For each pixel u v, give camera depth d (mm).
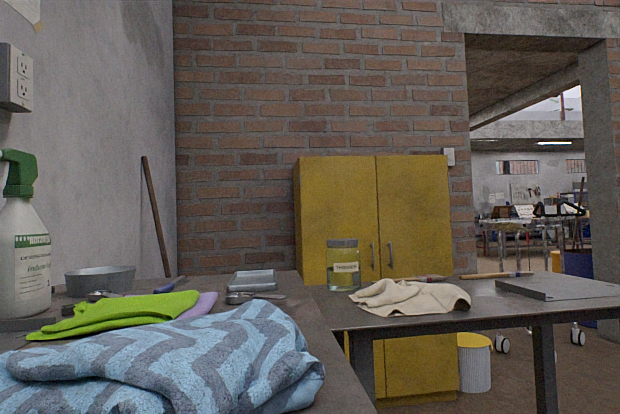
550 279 998
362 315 712
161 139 1914
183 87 2217
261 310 425
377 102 2389
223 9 2274
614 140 2621
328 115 2338
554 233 9832
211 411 219
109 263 1242
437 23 2473
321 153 2316
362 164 1894
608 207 2676
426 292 821
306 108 2316
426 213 1930
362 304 773
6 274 566
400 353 1872
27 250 587
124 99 1422
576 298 772
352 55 2381
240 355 263
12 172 605
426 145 2416
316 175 1857
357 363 685
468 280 1028
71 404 229
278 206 2260
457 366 1911
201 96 2230
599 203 2748
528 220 2682
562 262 2789
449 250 1937
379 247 1891
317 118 2327
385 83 2398
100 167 1197
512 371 2258
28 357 267
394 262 1892
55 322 516
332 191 1865
